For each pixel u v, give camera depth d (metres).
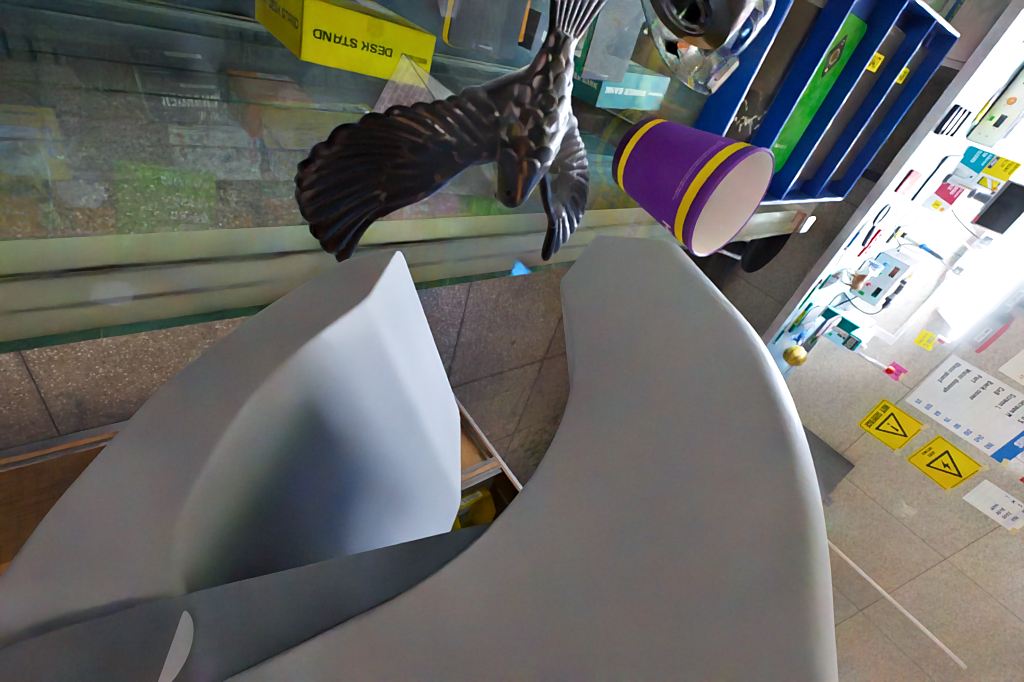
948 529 2.253
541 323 2.228
